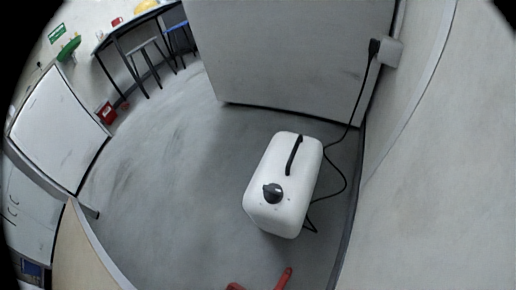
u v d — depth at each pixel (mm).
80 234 275
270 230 417
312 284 414
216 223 520
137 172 661
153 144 740
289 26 367
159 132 781
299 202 305
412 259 129
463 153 86
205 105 838
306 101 615
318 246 464
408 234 155
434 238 106
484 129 57
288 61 485
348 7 256
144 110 953
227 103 820
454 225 84
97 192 636
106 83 896
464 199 79
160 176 632
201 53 530
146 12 548
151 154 706
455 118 97
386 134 326
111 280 220
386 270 172
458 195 87
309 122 699
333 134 659
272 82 587
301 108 656
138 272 436
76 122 513
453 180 98
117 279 240
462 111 85
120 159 731
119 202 588
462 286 50
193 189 587
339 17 294
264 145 655
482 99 53
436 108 133
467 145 81
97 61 660
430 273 92
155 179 628
